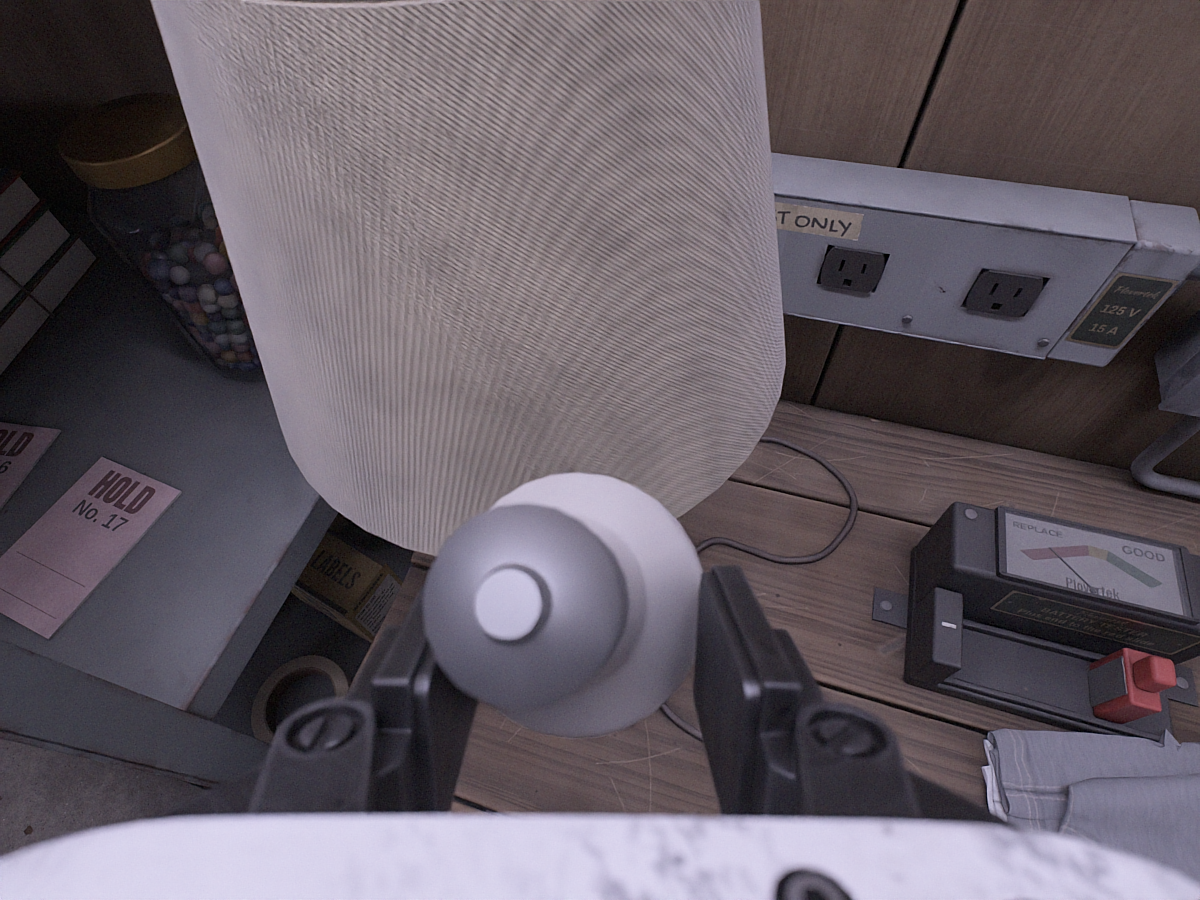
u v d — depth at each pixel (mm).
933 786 79
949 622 385
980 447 510
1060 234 331
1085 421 472
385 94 129
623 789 390
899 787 72
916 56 321
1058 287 354
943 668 377
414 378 177
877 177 362
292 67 129
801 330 486
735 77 160
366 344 174
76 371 500
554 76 131
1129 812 344
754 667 91
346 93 130
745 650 96
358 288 162
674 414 204
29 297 517
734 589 112
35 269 521
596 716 121
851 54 329
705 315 190
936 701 408
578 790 391
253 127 142
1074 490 485
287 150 142
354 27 121
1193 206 337
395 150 136
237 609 382
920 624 407
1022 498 483
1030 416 484
